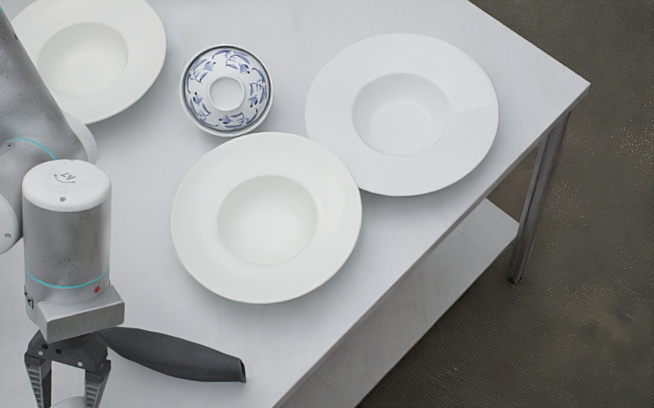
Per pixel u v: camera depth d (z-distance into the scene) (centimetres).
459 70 154.0
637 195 237.5
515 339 221.9
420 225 147.8
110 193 111.0
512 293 227.1
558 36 260.8
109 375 139.0
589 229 233.9
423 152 148.0
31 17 162.0
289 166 147.2
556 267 229.7
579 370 217.8
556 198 238.2
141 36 159.9
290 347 139.7
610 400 214.3
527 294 226.8
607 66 255.6
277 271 139.4
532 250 232.0
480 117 149.7
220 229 144.1
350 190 143.4
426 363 220.2
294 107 158.9
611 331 221.7
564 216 235.8
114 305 115.4
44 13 162.6
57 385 138.7
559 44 259.6
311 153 147.0
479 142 147.5
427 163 146.7
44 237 108.9
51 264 110.7
